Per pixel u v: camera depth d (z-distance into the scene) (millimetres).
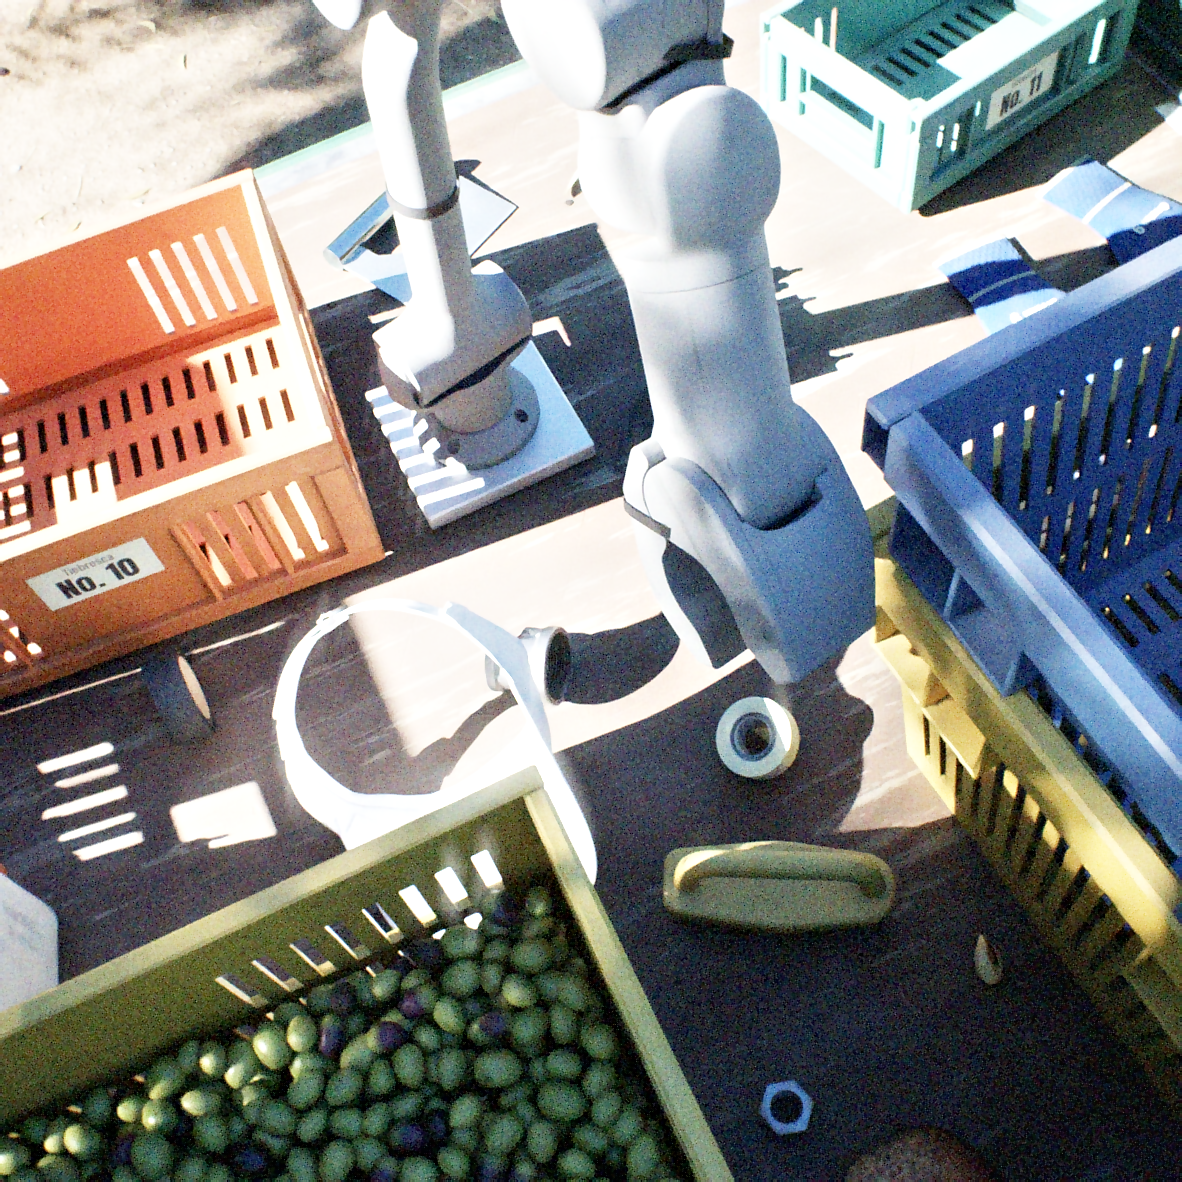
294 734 892
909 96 1230
